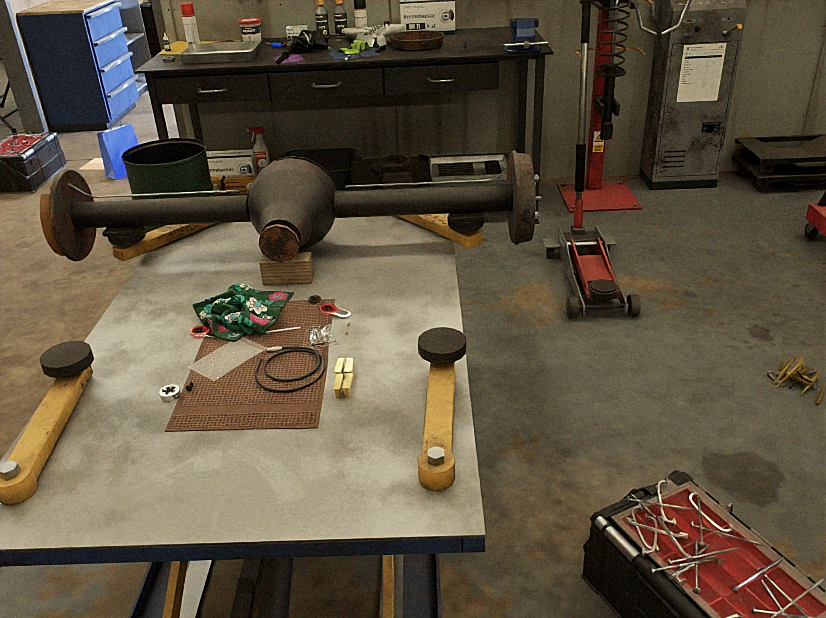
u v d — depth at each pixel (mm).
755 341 2919
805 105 4313
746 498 2210
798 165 4119
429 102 4311
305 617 1924
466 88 3610
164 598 1981
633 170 4514
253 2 4042
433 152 4462
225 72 3595
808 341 2903
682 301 3208
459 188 2181
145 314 1983
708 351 2875
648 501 1876
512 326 3097
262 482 1409
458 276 3500
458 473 1405
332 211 2184
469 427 1520
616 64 3773
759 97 4291
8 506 1385
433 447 1376
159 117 3702
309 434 1524
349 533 1289
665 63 3960
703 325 3036
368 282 2081
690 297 3234
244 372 1723
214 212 2188
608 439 2463
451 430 1451
